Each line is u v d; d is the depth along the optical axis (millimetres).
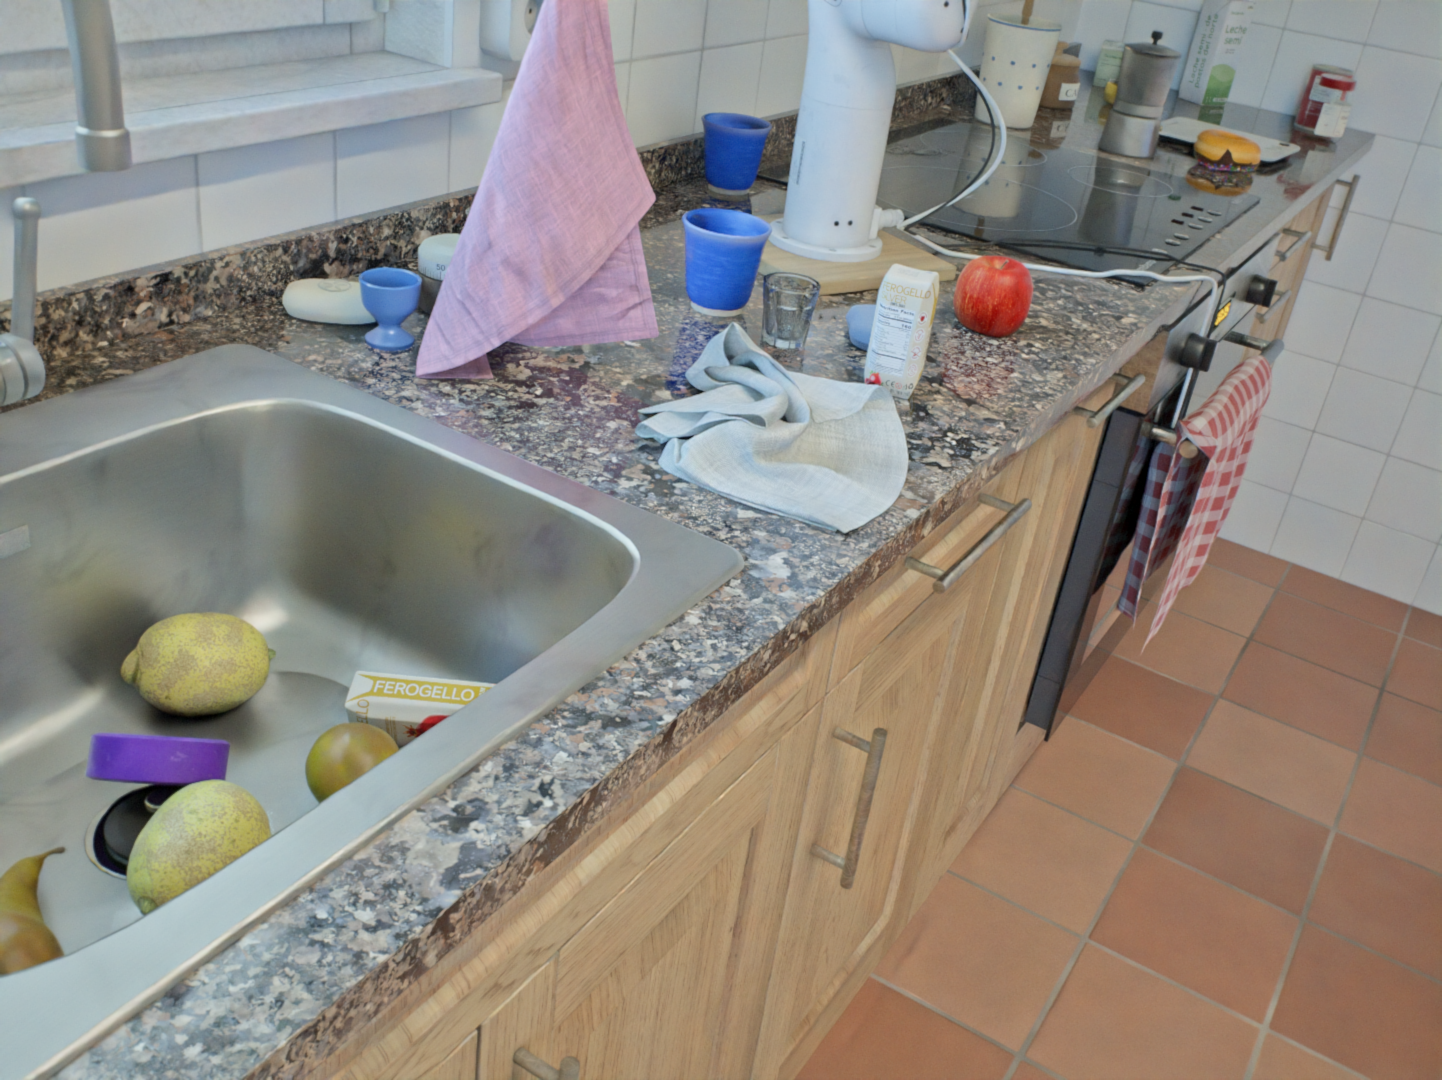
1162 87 2102
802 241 1449
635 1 1517
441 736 697
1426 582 2847
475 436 1009
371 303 1105
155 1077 510
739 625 830
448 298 1072
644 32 1552
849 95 1367
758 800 1032
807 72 1391
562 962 828
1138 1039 1755
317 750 885
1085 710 2389
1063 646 1770
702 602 848
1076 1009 1787
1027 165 1977
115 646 975
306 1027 539
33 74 1047
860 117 1379
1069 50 2770
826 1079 1641
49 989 534
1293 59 2630
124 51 1105
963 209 1721
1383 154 2607
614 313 1134
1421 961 1945
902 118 2188
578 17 988
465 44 1313
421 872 618
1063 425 1476
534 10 1349
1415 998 1880
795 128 1897
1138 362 1571
